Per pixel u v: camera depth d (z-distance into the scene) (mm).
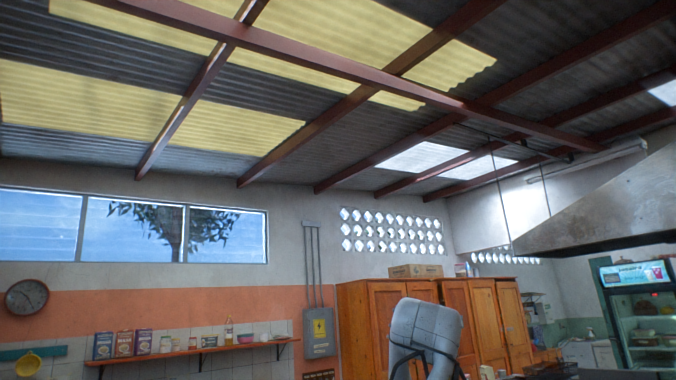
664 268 3590
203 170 3993
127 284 3448
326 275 4683
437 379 583
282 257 4411
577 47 2588
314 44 2279
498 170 5164
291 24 2101
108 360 2993
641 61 2929
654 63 2953
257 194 4461
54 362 3012
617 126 4132
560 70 2674
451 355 596
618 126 4124
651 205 2497
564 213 2906
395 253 5490
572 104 3531
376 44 2358
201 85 2345
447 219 6356
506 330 5400
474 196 6076
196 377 3550
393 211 5677
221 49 2075
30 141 3002
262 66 2424
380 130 3557
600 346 6492
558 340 7216
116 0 1541
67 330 3114
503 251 7071
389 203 5677
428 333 618
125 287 3432
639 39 2642
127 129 3002
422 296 4706
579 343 6790
